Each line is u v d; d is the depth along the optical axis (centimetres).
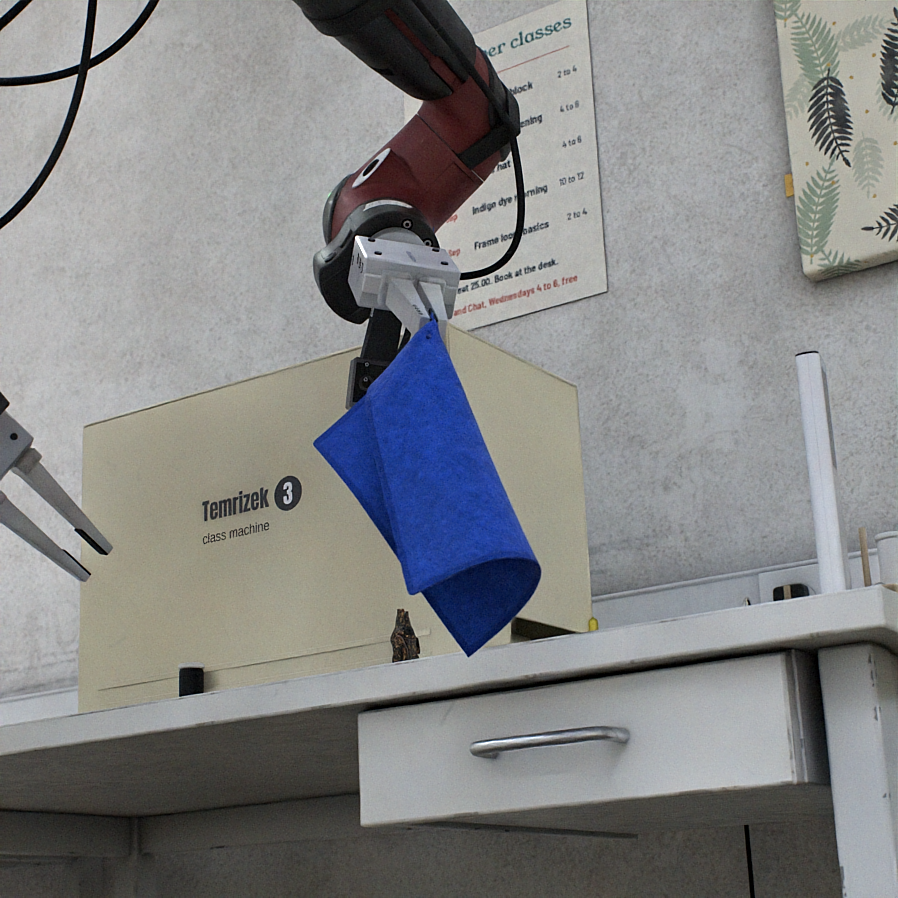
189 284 252.7
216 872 226.2
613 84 216.3
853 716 112.8
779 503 191.1
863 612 109.7
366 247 131.8
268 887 220.7
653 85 212.7
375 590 152.1
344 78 243.5
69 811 209.1
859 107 192.0
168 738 146.4
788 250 197.1
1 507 138.3
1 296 277.2
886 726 112.6
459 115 143.1
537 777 122.7
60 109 278.7
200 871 227.8
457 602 115.9
